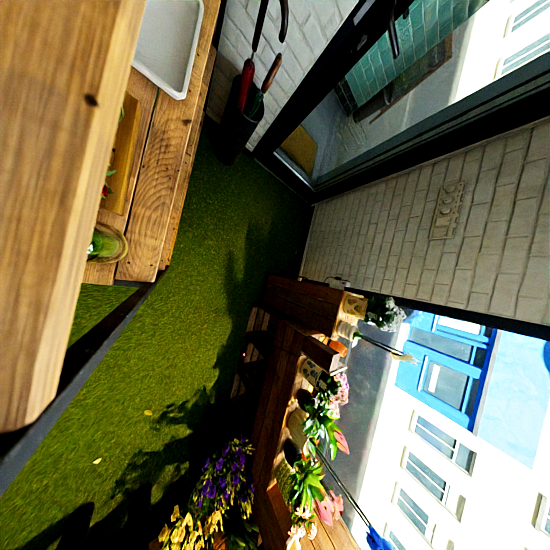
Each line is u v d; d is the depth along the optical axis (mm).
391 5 472
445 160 905
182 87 327
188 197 1046
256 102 643
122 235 313
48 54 52
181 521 846
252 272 1457
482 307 699
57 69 54
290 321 1129
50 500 846
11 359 57
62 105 55
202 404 1329
